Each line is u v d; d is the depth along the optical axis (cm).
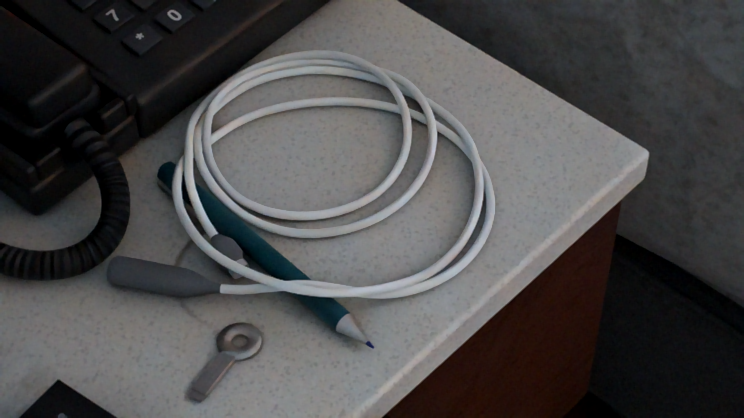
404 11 77.7
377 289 64.2
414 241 67.5
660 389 106.9
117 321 64.5
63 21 71.8
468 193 69.4
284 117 72.6
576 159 70.8
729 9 81.1
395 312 64.8
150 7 72.9
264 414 61.4
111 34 71.7
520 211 68.6
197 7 73.2
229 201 68.0
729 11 81.1
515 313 70.2
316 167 70.5
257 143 71.5
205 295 65.4
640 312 103.5
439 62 75.2
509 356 72.5
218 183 69.3
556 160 70.7
